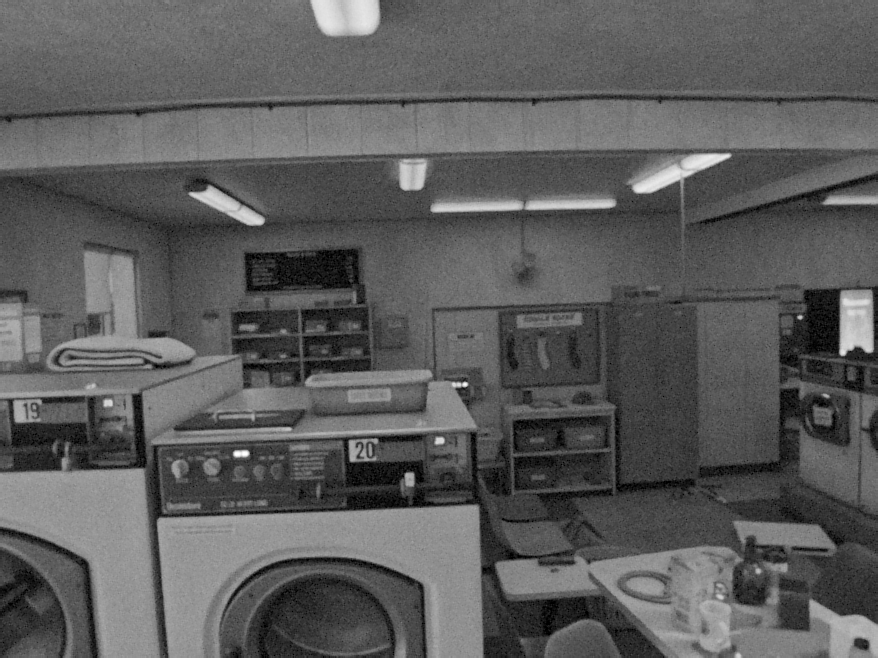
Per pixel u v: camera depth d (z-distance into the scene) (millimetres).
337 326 9162
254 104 3343
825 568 2366
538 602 3588
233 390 2338
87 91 3104
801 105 3517
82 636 1514
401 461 1539
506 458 5674
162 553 1517
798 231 9452
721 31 2661
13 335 1961
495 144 3441
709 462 5930
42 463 1496
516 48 2818
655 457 5537
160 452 1507
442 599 1556
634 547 4319
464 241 9207
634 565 2377
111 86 3057
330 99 3384
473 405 5793
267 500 1525
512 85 3318
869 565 2175
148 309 8193
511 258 9252
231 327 8707
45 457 1495
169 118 3348
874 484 3970
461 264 9220
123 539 1511
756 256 9435
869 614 2106
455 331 5755
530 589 2811
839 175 5905
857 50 2870
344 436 1525
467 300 9247
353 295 8773
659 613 2000
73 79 2928
